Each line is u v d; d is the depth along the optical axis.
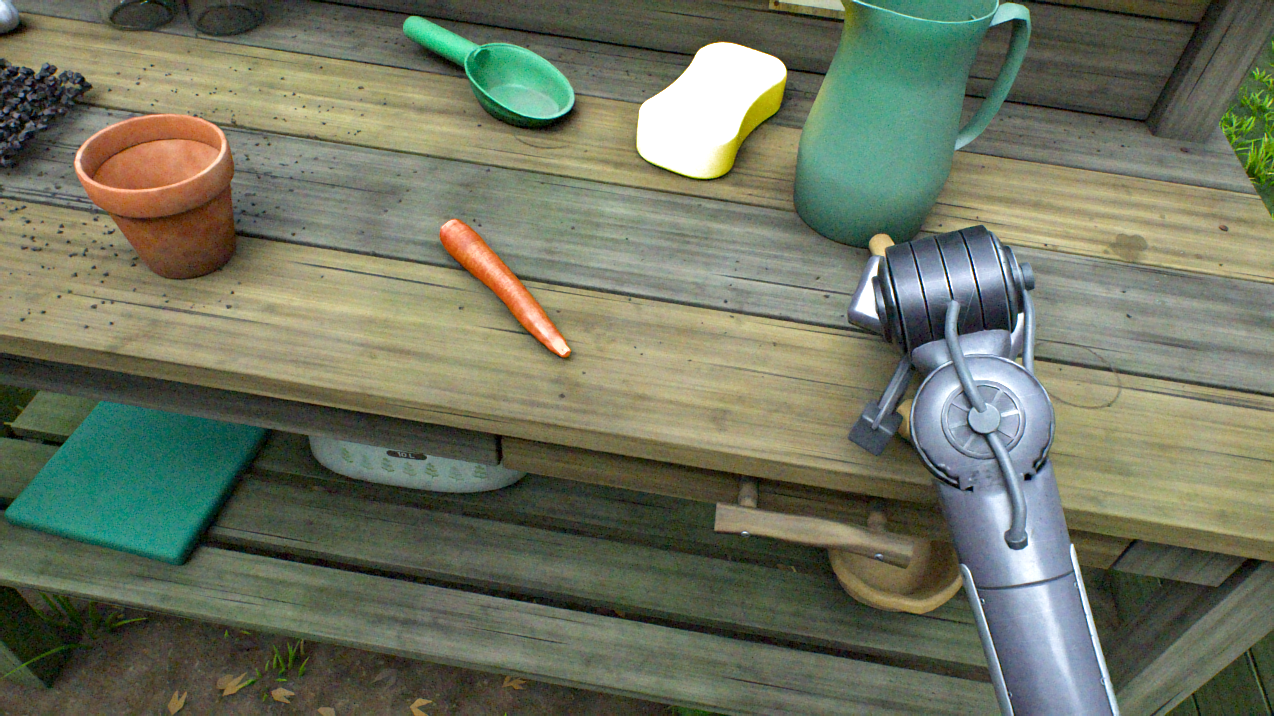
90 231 0.733
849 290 0.757
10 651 1.222
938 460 0.454
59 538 1.118
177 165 0.709
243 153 0.823
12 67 0.839
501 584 1.127
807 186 0.788
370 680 1.358
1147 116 0.987
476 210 0.792
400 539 1.156
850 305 0.601
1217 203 0.894
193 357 0.648
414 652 1.055
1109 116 0.999
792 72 1.010
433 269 0.734
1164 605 0.810
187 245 0.675
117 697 1.312
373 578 1.115
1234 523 0.618
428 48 0.933
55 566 1.092
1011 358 0.570
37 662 1.276
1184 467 0.650
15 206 0.747
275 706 1.321
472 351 0.674
